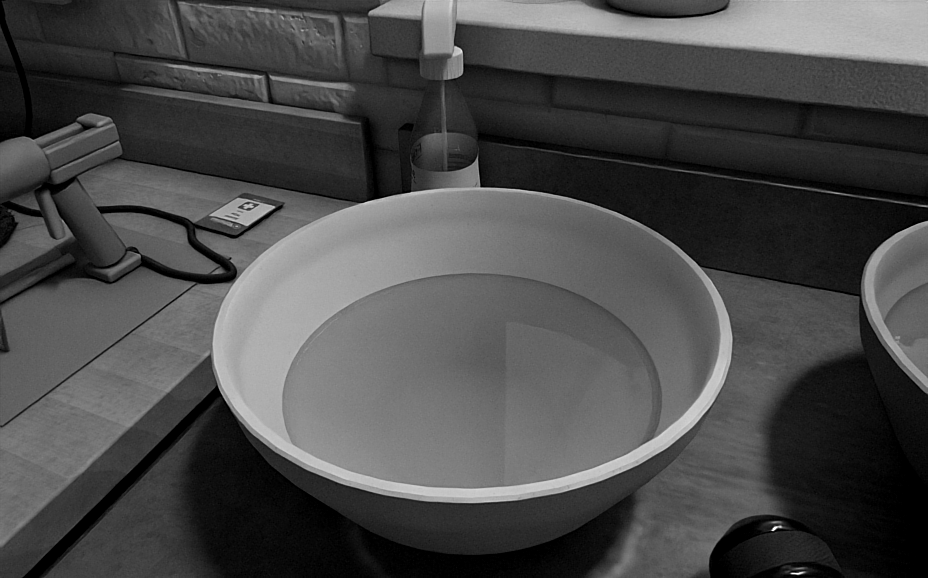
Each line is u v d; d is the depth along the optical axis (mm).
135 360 581
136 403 541
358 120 743
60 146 592
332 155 769
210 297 650
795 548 356
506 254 542
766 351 573
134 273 682
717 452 489
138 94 831
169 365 575
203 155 840
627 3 632
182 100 810
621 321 494
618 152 672
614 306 500
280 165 804
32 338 604
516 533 335
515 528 325
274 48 758
